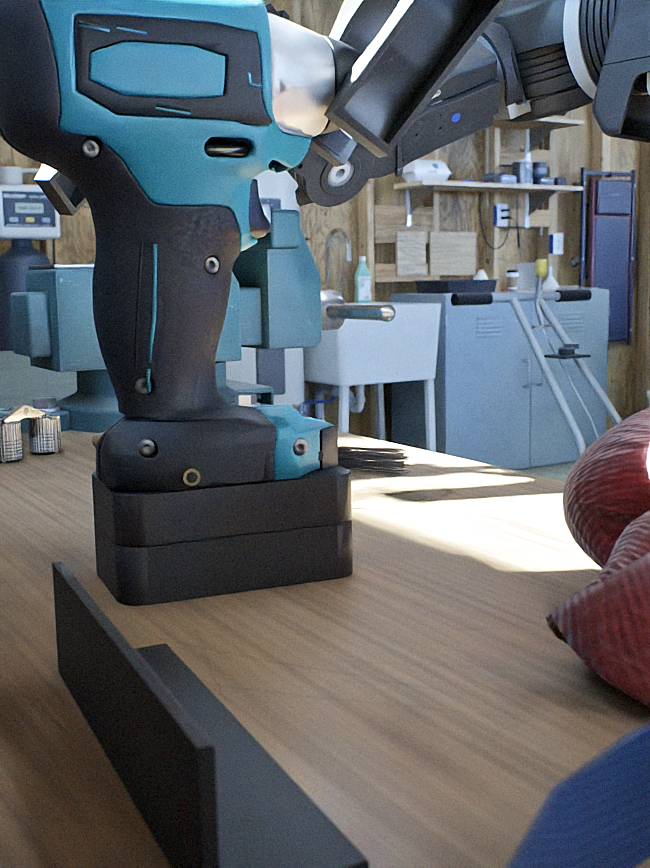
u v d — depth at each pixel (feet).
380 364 14.878
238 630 1.048
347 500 1.217
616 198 19.224
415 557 1.307
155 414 1.153
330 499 1.203
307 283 2.712
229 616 1.092
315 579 1.208
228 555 1.162
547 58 2.610
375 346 14.777
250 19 1.106
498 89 2.604
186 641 1.019
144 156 1.089
